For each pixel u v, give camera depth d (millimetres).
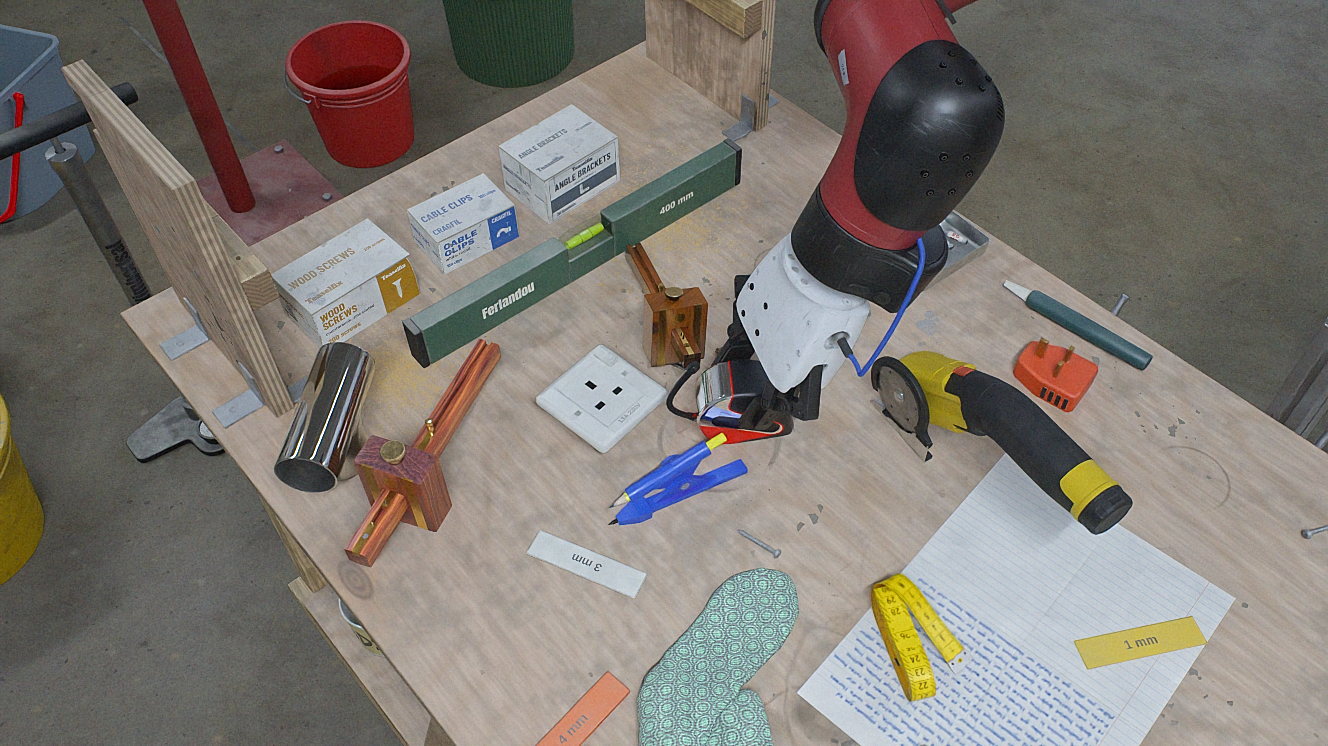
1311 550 951
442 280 1147
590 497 984
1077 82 2637
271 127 2540
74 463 1972
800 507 977
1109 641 897
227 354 1067
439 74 2662
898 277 821
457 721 859
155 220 965
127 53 2710
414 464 915
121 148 899
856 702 866
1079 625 906
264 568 1841
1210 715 862
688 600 921
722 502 980
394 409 1044
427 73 2665
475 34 2528
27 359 2119
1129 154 2477
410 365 1077
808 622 909
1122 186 2413
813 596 923
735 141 1283
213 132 2199
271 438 1024
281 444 1020
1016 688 873
